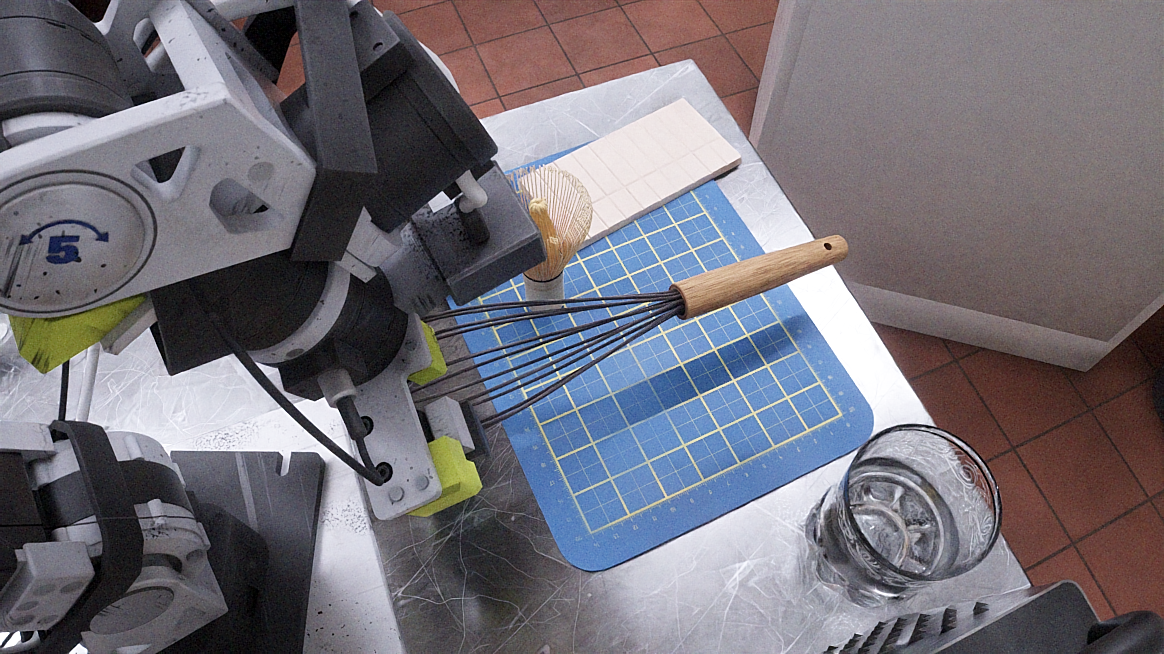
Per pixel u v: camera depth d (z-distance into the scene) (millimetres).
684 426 495
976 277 1329
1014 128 1038
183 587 325
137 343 536
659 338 526
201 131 165
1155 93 914
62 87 157
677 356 519
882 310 1491
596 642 435
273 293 240
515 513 473
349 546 456
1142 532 1306
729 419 496
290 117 228
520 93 1859
